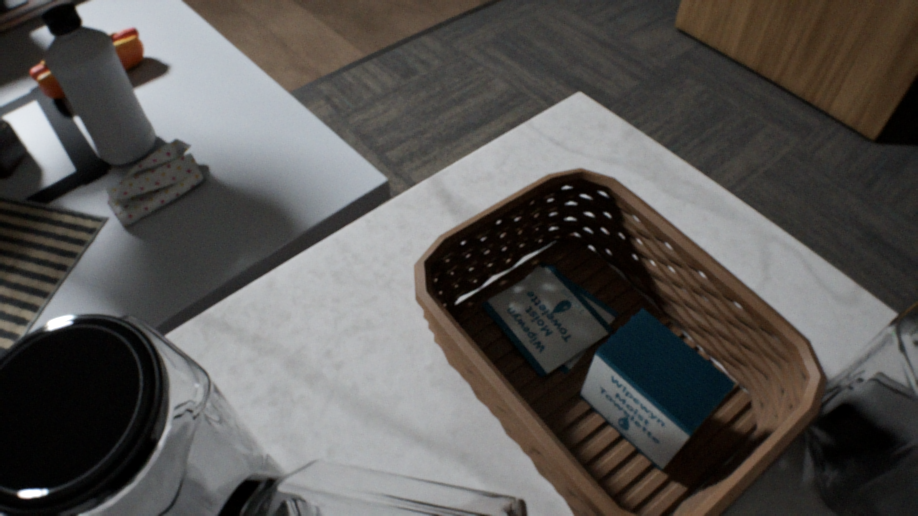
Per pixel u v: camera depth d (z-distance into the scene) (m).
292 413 0.338
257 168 0.656
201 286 0.561
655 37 2.072
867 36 1.572
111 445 0.204
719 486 0.265
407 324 0.372
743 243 0.405
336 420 0.335
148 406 0.214
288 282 0.393
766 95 1.868
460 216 0.425
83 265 0.579
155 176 0.617
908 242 1.489
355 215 0.638
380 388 0.346
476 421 0.333
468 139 1.752
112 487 0.199
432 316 0.308
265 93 0.739
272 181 0.643
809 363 0.284
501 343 0.358
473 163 0.457
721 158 1.689
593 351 0.352
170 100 0.738
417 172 1.673
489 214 0.346
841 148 1.713
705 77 1.926
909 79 1.537
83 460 0.201
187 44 0.817
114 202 0.611
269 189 0.636
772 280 0.386
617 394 0.298
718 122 1.786
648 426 0.290
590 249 0.398
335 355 0.360
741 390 0.335
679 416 0.270
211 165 0.662
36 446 0.204
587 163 0.455
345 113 1.838
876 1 1.503
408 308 0.379
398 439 0.328
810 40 1.716
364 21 2.163
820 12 1.646
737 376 0.336
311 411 0.338
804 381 0.292
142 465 0.209
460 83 1.917
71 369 0.223
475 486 0.311
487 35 2.086
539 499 0.306
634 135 0.474
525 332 0.356
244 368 0.356
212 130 0.699
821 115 1.807
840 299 0.375
